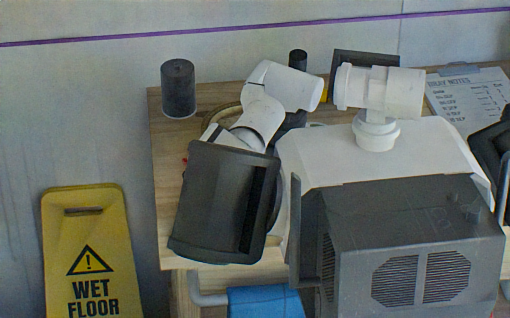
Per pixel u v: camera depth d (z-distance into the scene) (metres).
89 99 2.209
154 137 2.043
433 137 1.261
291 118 1.724
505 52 2.256
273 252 1.770
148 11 2.092
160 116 2.105
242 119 1.600
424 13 2.155
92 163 2.317
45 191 2.338
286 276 1.857
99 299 2.465
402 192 1.160
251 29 2.146
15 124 2.228
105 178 2.348
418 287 1.109
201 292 1.858
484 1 2.168
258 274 1.846
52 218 2.353
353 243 1.083
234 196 1.202
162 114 2.111
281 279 1.860
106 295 2.461
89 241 2.391
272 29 2.152
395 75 1.191
